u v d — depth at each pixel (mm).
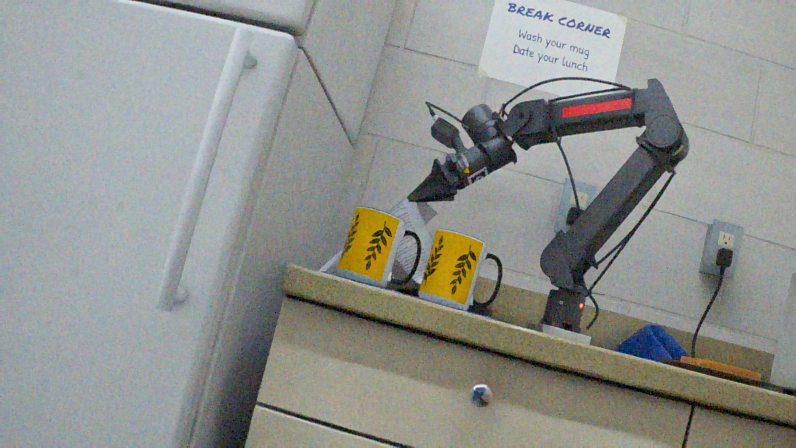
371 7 1370
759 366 1496
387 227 1204
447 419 974
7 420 891
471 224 1586
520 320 1536
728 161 1574
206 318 896
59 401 890
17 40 956
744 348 1503
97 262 910
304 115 1096
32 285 911
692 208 1566
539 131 1262
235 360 1054
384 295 973
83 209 920
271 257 1117
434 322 965
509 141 1304
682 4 1624
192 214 852
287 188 1108
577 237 1188
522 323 1535
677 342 1513
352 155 1617
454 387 979
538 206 1583
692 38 1613
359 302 974
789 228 1548
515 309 1539
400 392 982
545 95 1613
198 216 911
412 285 1264
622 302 1549
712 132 1584
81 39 950
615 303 1549
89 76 942
